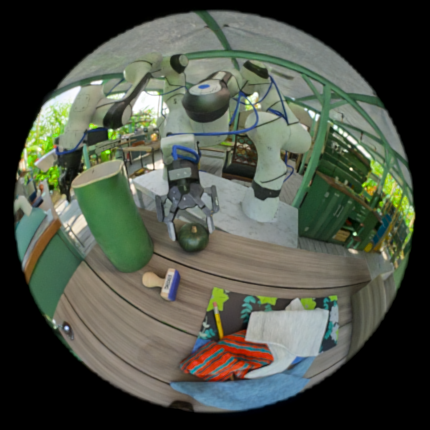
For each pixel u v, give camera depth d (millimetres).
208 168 3063
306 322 119
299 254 285
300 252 291
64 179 148
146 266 226
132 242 183
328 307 144
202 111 178
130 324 120
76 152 151
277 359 62
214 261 261
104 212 126
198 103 166
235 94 285
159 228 317
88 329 61
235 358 78
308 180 1352
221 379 56
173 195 258
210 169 3015
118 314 126
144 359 71
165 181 665
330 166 1099
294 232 439
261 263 263
